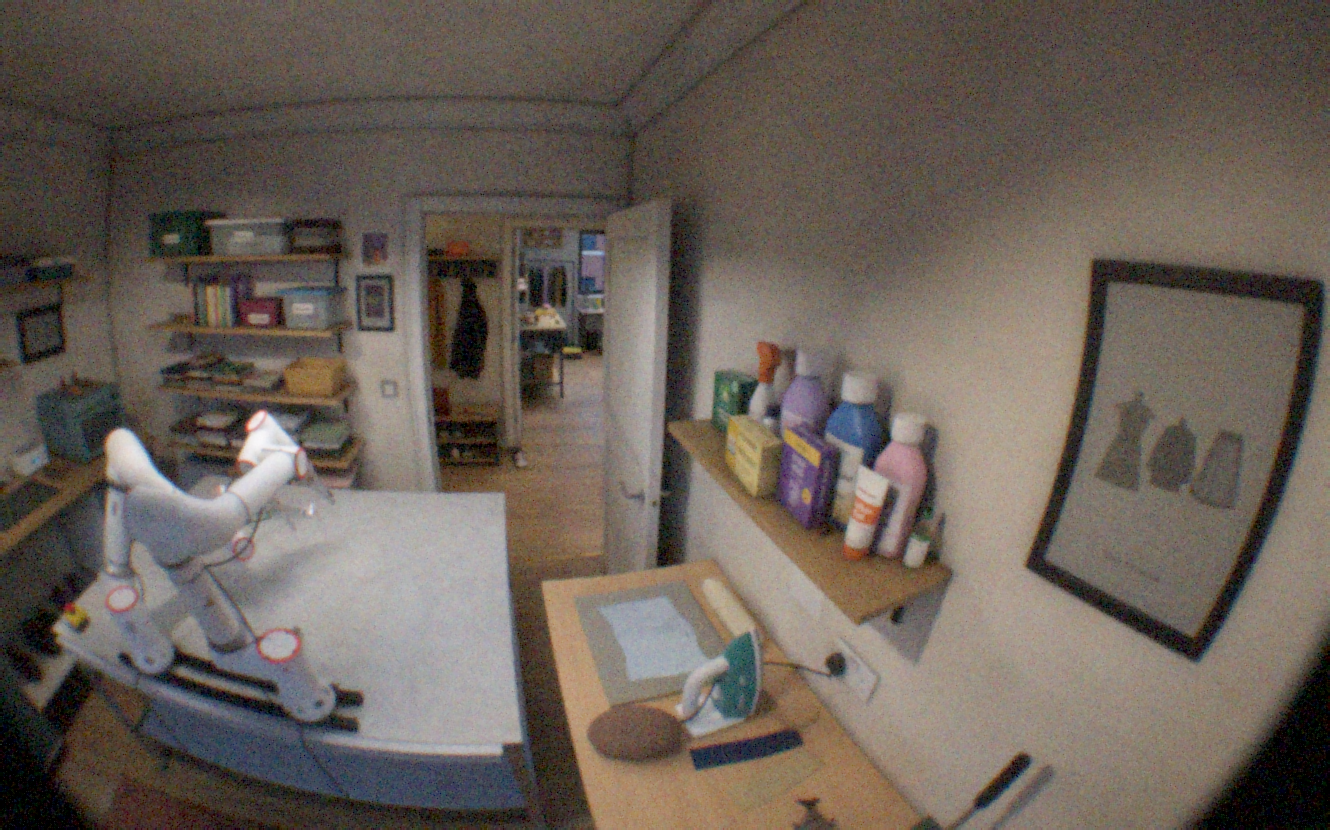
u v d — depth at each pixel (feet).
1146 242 1.001
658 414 5.004
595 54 5.261
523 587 7.406
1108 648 0.812
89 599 1.677
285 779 1.973
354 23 3.800
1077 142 1.258
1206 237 0.750
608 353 7.728
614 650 3.155
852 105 2.650
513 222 13.057
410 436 7.301
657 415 5.002
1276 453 0.388
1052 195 1.410
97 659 1.159
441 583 4.212
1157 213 0.945
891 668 1.961
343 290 6.545
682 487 5.529
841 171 2.812
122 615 1.446
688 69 5.102
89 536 3.054
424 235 7.237
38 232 3.097
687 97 5.413
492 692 2.843
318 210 6.537
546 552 8.609
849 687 2.251
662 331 4.923
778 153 3.543
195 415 5.819
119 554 1.822
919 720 1.611
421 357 7.198
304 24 3.555
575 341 29.063
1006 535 1.504
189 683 1.626
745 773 1.904
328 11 3.426
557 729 4.311
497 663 3.199
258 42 3.642
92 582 2.846
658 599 3.853
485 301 13.112
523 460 12.930
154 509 1.505
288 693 1.892
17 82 1.645
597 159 7.753
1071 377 1.322
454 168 7.127
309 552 4.149
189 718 1.997
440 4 3.731
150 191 5.378
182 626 2.221
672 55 5.046
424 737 2.206
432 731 2.287
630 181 7.943
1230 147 0.605
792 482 2.529
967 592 1.630
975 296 1.843
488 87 6.361
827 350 2.980
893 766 1.622
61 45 1.754
